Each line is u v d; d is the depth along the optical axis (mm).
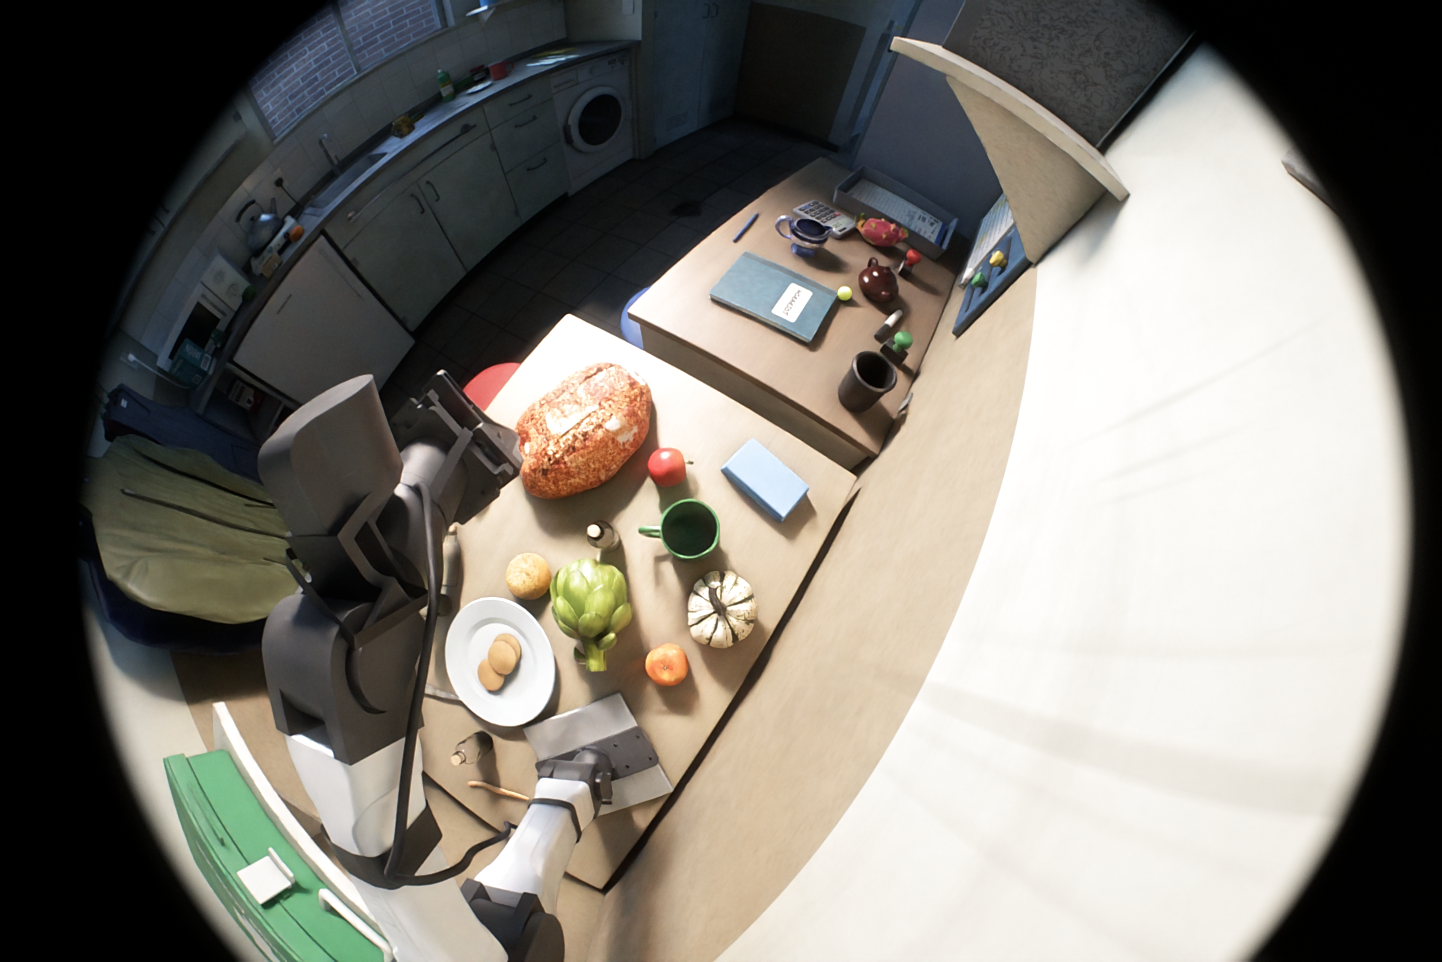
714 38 1057
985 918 70
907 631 270
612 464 549
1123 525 121
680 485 603
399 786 94
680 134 1727
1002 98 143
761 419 641
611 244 1524
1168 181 82
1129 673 87
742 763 399
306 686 74
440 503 181
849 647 348
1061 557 156
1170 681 68
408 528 148
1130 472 126
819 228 696
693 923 218
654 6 623
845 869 154
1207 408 80
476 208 1068
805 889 164
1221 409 71
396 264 900
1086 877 51
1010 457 251
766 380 656
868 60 1102
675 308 662
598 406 518
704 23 895
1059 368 223
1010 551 202
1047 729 111
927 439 460
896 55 423
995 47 135
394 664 113
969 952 62
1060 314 243
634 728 510
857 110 1590
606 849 477
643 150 1625
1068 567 148
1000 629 176
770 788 300
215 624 176
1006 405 291
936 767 157
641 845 514
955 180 723
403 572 143
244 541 298
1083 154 141
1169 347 108
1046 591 156
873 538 461
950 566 263
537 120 920
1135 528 113
